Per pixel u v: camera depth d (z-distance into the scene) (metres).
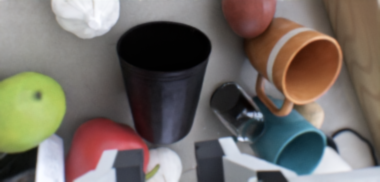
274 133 0.350
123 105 0.342
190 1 0.336
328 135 0.511
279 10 0.389
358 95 0.498
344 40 0.426
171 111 0.273
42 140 0.251
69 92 0.313
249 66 0.398
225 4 0.317
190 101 0.278
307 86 0.347
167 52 0.337
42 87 0.254
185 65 0.334
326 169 0.413
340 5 0.381
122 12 0.310
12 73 0.286
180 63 0.337
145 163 0.301
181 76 0.252
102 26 0.265
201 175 0.099
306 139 0.390
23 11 0.274
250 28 0.314
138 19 0.319
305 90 0.343
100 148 0.276
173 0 0.328
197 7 0.342
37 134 0.243
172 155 0.358
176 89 0.259
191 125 0.309
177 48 0.333
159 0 0.322
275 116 0.367
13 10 0.270
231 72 0.389
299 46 0.299
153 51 0.334
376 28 0.350
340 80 0.480
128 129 0.311
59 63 0.300
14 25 0.274
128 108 0.346
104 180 0.092
